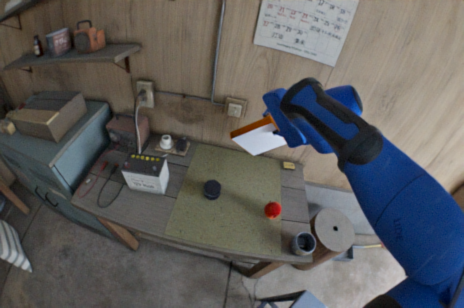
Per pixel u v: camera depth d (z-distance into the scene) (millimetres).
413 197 143
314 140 382
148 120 870
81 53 507
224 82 690
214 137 896
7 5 237
